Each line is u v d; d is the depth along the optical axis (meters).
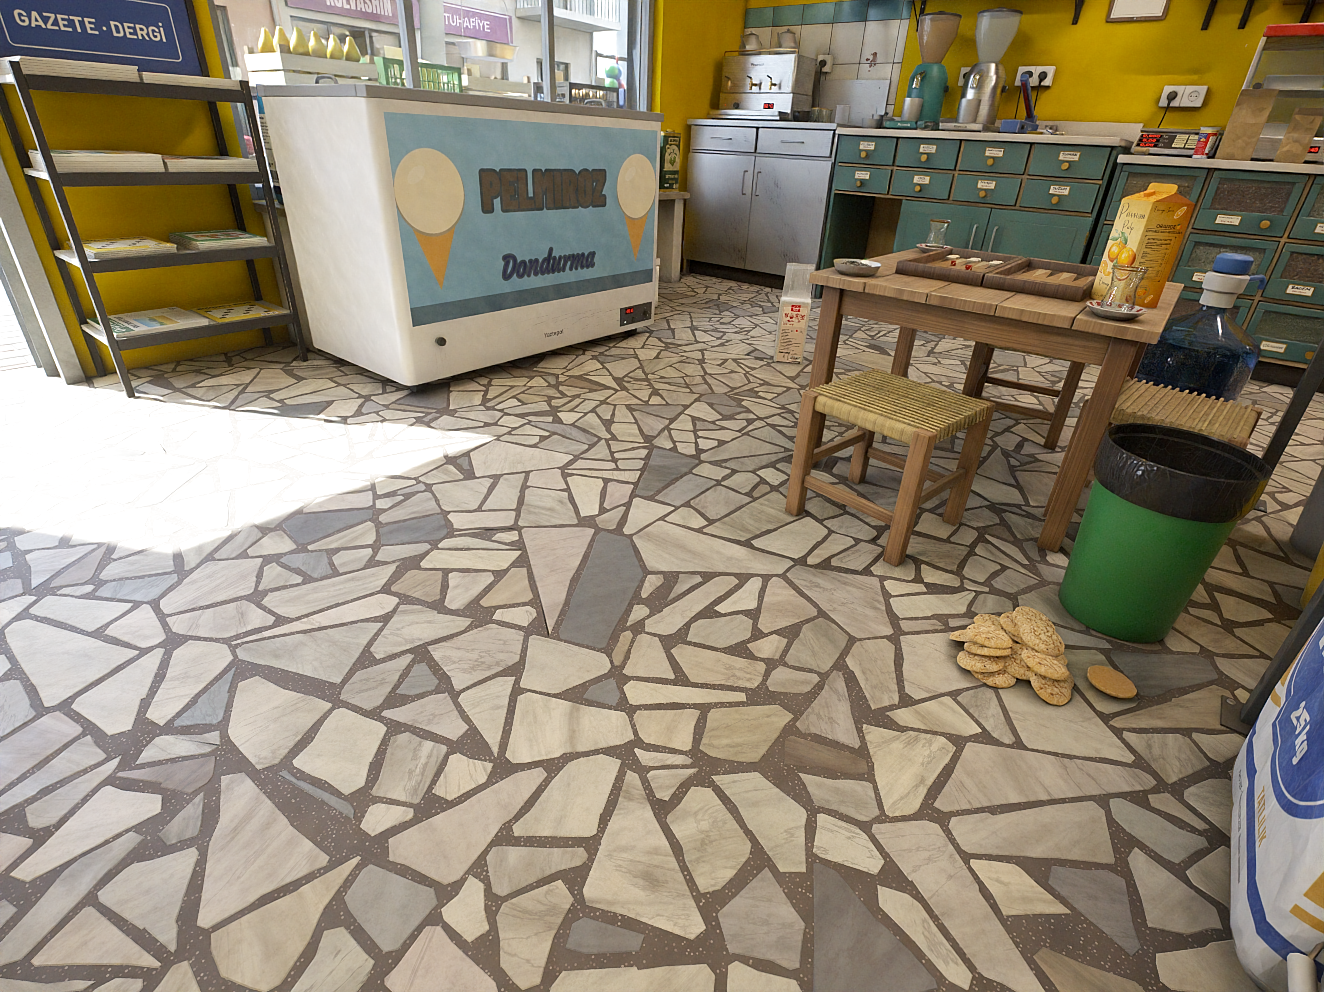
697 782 0.872
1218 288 1.661
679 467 1.712
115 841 0.761
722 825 0.818
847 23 3.661
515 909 0.717
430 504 1.483
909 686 1.047
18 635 1.051
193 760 0.863
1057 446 1.963
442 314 2.008
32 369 2.131
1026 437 2.013
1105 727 0.989
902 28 3.504
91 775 0.836
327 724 0.926
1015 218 2.975
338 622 1.117
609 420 1.976
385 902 0.717
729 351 2.692
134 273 2.099
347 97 1.690
